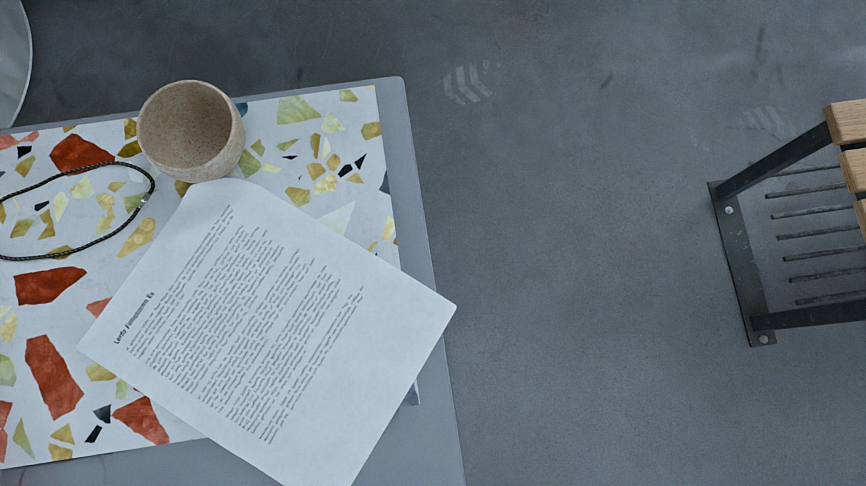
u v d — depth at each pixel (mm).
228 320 530
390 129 574
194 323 529
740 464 1208
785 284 1288
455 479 505
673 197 1330
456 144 1357
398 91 583
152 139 524
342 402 515
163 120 534
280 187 558
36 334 528
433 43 1412
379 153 565
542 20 1425
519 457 1210
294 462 507
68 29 1419
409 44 1411
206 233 547
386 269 540
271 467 506
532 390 1239
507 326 1268
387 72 1395
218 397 516
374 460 509
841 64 1401
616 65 1400
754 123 1369
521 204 1326
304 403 515
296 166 562
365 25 1422
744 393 1238
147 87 1386
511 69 1397
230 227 548
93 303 534
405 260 546
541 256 1301
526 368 1249
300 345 525
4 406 514
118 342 526
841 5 1435
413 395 517
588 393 1238
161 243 545
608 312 1274
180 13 1428
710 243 1307
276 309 532
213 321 530
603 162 1348
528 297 1281
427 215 1320
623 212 1322
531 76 1394
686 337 1263
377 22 1424
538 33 1418
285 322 530
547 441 1217
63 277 539
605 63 1401
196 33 1417
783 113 1374
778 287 1286
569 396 1236
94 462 508
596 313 1274
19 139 568
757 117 1372
